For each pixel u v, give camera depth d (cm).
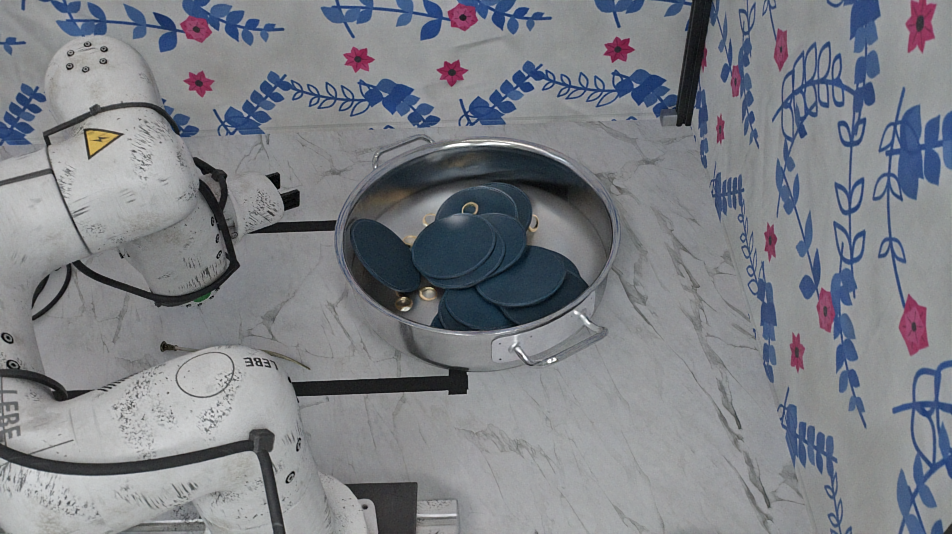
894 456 57.3
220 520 51.1
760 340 86.5
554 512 75.3
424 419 82.7
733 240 95.1
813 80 69.6
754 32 84.7
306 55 107.0
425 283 94.4
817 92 68.9
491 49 106.8
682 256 96.8
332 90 110.9
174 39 104.9
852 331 63.7
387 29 104.5
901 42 54.3
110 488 43.6
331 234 101.4
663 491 76.4
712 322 89.9
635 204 103.2
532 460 79.1
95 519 43.9
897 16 54.6
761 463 77.9
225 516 50.6
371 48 106.4
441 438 81.1
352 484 72.8
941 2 49.1
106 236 56.3
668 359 86.7
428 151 97.6
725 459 78.4
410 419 82.8
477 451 80.0
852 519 64.6
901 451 56.3
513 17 103.5
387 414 83.3
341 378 86.5
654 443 79.9
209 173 90.1
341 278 96.3
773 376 82.7
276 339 90.4
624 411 82.5
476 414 82.9
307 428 82.4
